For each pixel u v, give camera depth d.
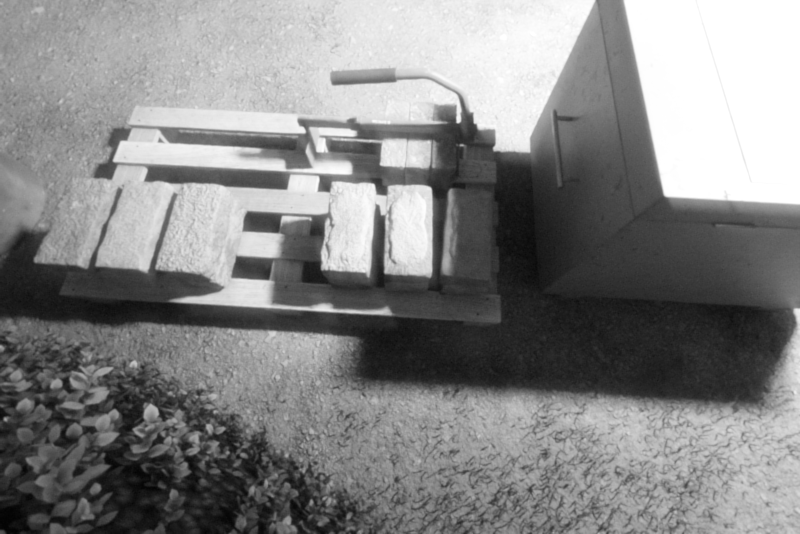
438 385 0.975
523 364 0.996
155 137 1.135
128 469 0.521
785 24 0.629
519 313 1.043
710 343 1.015
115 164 1.212
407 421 0.946
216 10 1.463
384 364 0.994
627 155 0.607
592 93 0.747
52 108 1.291
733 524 0.854
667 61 0.599
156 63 1.364
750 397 0.967
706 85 0.581
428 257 0.822
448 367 0.992
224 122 1.134
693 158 0.534
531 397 0.967
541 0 1.488
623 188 0.614
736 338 1.022
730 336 1.023
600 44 0.725
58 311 1.041
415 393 0.968
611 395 0.968
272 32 1.422
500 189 1.183
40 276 1.077
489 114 1.287
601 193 0.686
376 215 0.948
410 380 0.980
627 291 0.925
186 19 1.444
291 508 0.667
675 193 0.514
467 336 1.020
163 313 1.040
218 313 1.041
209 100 1.305
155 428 0.484
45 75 1.342
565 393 0.969
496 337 1.019
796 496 0.890
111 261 0.830
